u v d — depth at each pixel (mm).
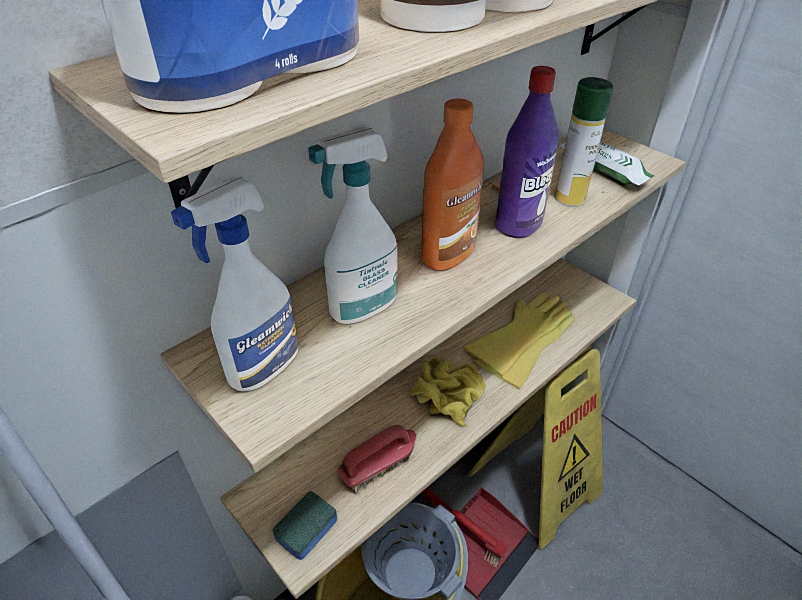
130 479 853
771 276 1282
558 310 1376
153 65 419
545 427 1372
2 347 618
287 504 1021
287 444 679
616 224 1398
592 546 1594
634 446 1835
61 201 583
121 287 684
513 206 929
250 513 1008
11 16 479
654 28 1116
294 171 778
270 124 443
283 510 1013
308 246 869
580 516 1660
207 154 418
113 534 884
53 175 569
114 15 404
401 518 1387
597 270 1508
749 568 1544
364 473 1028
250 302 654
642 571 1542
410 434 1089
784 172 1162
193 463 935
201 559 1086
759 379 1422
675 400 1655
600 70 1202
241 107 455
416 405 1184
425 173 810
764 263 1280
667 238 1415
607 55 1192
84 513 820
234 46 431
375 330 808
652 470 1770
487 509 1673
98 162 594
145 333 742
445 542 1353
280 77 500
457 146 780
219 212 573
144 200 649
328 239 891
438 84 886
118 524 881
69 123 555
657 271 1502
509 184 910
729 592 1498
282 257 843
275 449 667
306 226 845
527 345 1293
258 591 1317
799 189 1156
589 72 1176
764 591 1498
